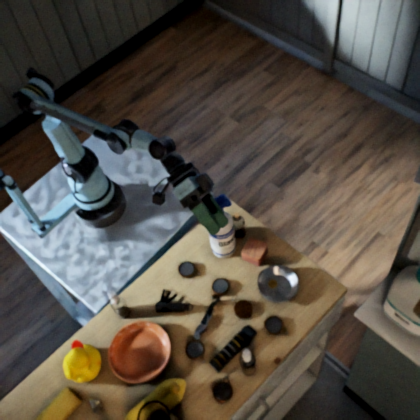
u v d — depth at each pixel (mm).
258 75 3122
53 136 1335
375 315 1136
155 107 3071
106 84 3224
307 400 2092
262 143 2835
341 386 2107
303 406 2081
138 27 3281
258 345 1313
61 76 3073
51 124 1332
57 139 1344
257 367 1283
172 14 3428
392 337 1106
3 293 2507
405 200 2544
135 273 1498
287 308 1357
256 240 1431
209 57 3255
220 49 3284
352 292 2318
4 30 2659
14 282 2533
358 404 2059
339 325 2243
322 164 2715
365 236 2461
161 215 1594
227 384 1258
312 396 2098
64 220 1623
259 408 1673
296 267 1418
